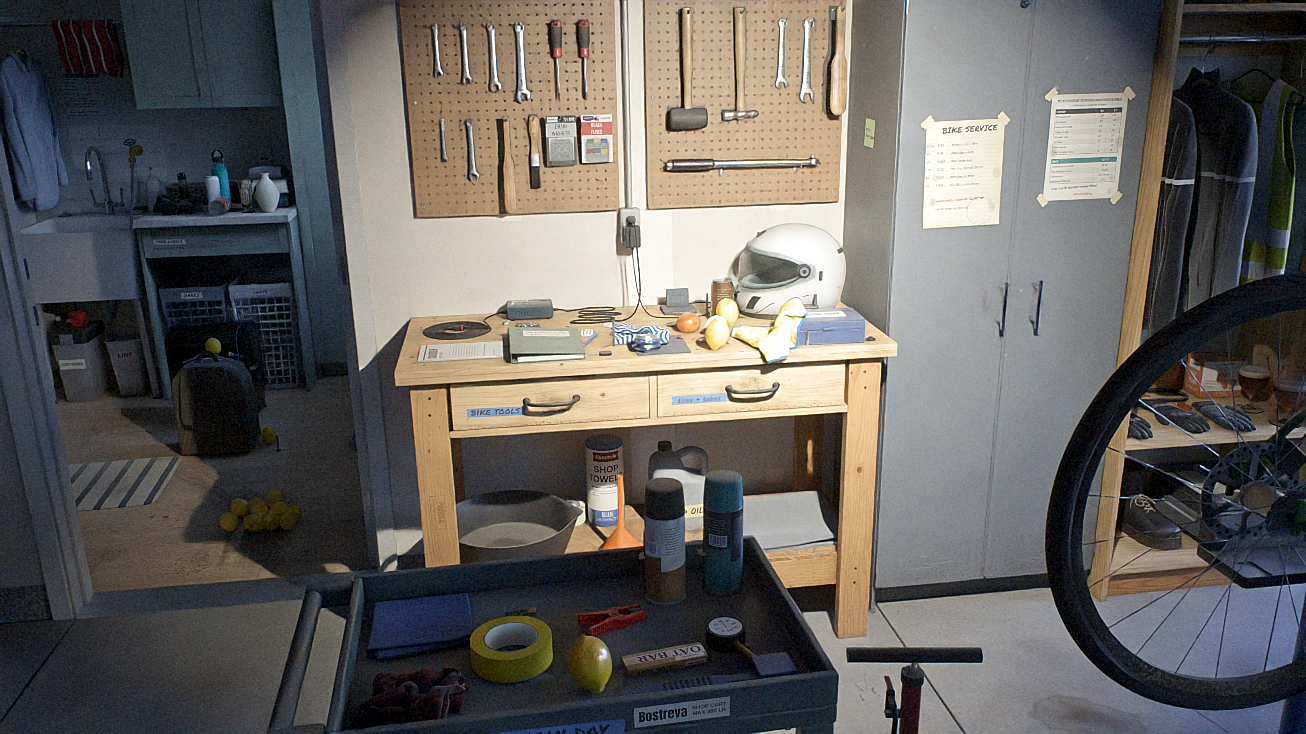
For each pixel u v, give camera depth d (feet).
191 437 14.392
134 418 16.065
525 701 4.708
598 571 5.756
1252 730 8.438
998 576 10.276
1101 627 4.950
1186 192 9.012
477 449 10.527
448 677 4.736
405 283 9.920
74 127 17.272
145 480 13.664
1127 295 9.625
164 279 17.036
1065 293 9.465
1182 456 11.807
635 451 10.788
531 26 9.321
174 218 15.998
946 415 9.657
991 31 8.648
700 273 10.323
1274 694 5.201
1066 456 4.665
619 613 5.309
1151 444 9.925
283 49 16.115
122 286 16.287
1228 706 5.176
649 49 9.532
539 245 10.002
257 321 16.885
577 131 9.655
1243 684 5.191
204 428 14.366
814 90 9.868
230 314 17.132
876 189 9.411
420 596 5.604
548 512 10.235
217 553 11.701
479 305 10.089
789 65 9.763
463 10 9.197
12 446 9.828
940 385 9.555
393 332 10.043
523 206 9.787
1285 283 4.521
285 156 17.921
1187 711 8.689
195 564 11.458
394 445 10.384
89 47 16.103
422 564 10.824
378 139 9.493
